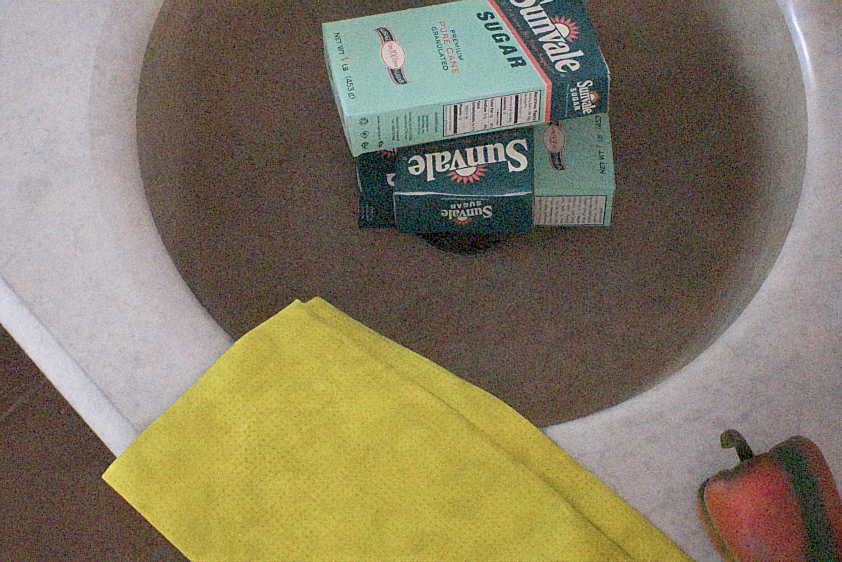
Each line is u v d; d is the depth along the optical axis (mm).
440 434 1017
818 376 1032
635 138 1272
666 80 1266
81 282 1054
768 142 1176
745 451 966
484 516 1002
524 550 993
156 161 1143
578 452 1019
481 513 1002
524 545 995
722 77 1230
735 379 1032
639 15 1270
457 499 1005
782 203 1125
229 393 1024
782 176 1141
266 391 1024
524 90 1132
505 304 1232
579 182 1190
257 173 1255
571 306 1231
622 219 1253
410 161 1151
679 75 1260
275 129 1269
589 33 1158
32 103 1094
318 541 997
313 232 1250
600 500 1007
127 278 1055
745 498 935
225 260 1213
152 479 1004
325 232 1250
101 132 1088
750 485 936
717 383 1032
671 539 1000
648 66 1273
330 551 995
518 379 1209
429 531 1000
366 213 1205
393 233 1250
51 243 1062
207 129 1234
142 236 1067
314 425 1018
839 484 1010
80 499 1921
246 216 1240
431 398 1028
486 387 1206
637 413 1028
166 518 999
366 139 1136
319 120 1279
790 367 1034
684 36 1251
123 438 1024
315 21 1282
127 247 1062
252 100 1263
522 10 1172
